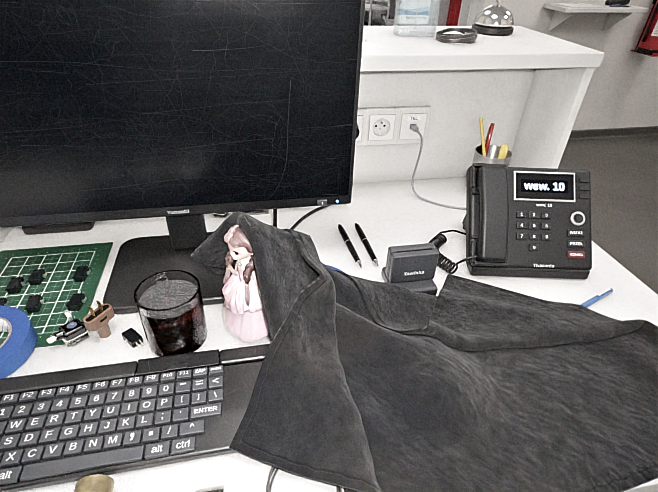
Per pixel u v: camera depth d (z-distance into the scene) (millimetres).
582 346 626
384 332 564
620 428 523
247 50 554
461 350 606
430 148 1012
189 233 739
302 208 920
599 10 2630
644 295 731
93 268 729
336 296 603
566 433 514
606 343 626
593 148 3237
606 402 551
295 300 539
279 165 652
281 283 534
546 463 484
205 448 472
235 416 504
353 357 554
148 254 747
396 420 510
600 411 540
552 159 924
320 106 614
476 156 961
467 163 1056
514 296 709
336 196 704
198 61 550
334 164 670
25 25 495
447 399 514
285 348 510
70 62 524
